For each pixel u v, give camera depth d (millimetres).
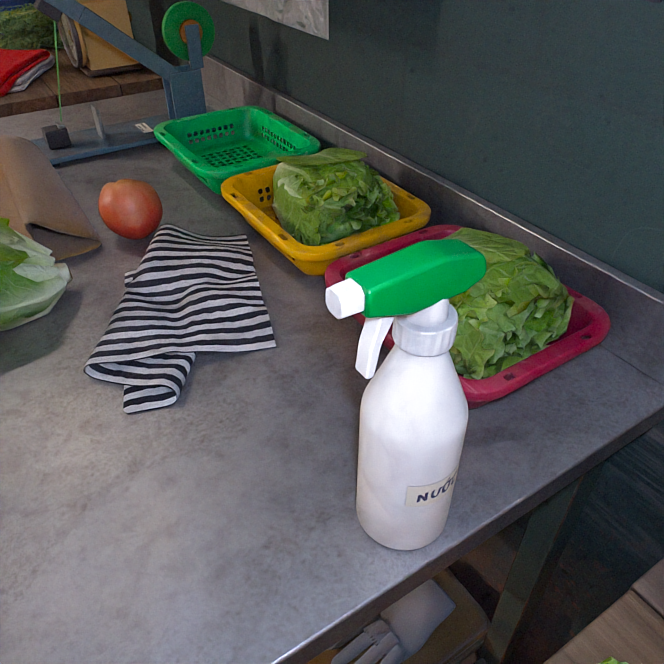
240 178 782
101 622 386
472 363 513
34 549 427
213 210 839
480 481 472
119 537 434
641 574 694
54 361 587
